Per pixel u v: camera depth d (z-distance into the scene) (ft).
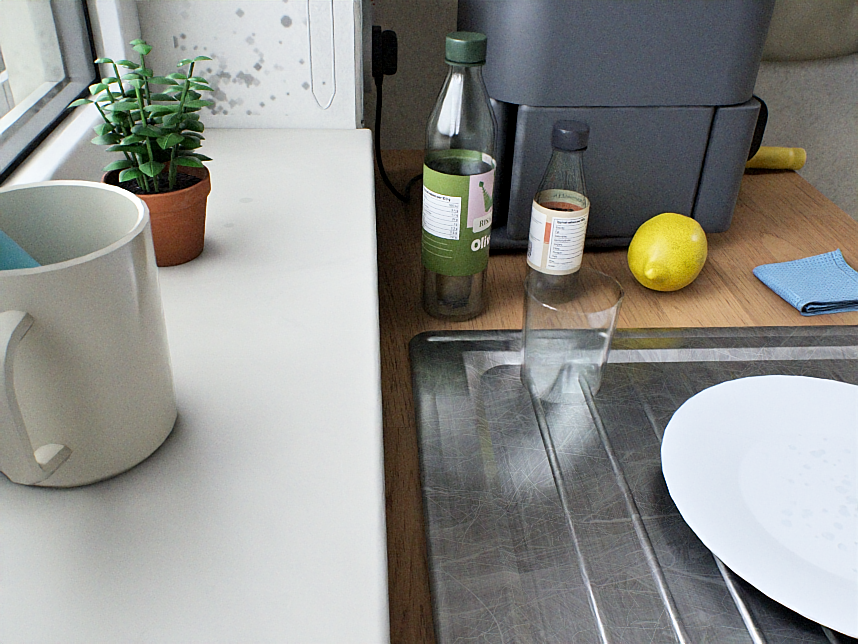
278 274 1.648
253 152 2.229
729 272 2.772
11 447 0.913
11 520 1.061
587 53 2.446
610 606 1.588
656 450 1.989
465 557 1.654
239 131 2.370
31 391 1.010
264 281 1.621
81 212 1.166
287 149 2.258
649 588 1.629
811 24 4.599
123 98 1.570
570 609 1.579
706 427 1.979
